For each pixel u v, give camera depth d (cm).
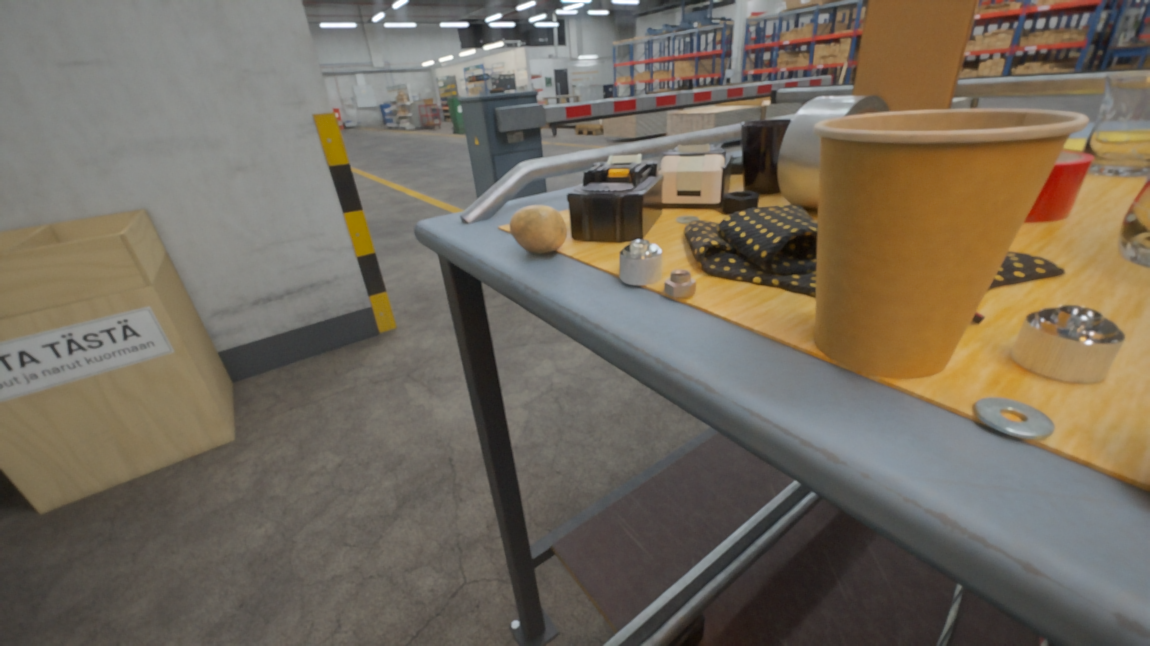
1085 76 65.7
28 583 116.9
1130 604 12.5
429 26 2502.8
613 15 3122.8
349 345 219.8
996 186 16.4
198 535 126.2
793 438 19.5
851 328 21.5
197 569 116.7
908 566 78.6
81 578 117.0
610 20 3121.9
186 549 122.4
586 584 80.1
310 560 116.5
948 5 41.0
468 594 105.3
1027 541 14.2
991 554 14.4
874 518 17.2
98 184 154.1
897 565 78.9
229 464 151.1
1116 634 12.4
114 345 134.8
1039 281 29.2
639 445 144.1
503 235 49.2
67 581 116.5
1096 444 17.0
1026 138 15.2
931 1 41.4
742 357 24.5
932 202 17.1
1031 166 16.1
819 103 43.1
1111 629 12.5
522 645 94.2
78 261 124.8
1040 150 15.8
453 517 125.0
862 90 46.7
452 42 2595.4
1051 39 1107.9
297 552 118.9
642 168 44.5
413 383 185.9
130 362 138.2
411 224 426.7
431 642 96.6
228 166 172.2
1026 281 29.1
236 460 152.6
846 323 21.6
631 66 2219.3
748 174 55.2
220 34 159.4
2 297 118.9
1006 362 21.9
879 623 70.9
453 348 209.3
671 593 69.1
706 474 100.2
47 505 137.8
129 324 135.2
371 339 223.7
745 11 1706.2
